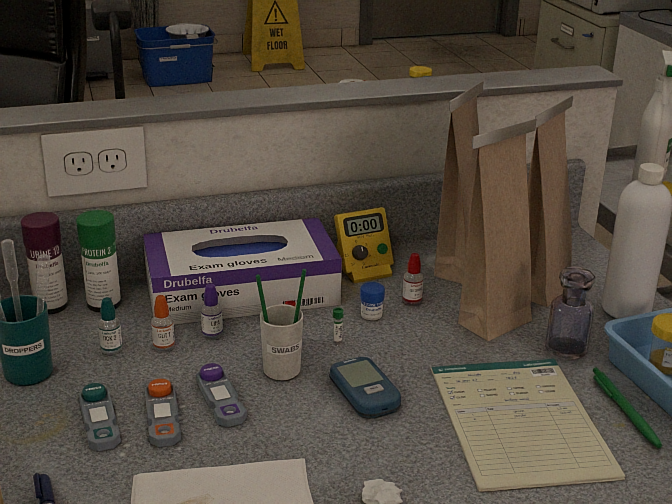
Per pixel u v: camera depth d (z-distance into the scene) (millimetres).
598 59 3476
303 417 1011
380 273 1284
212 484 907
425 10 5851
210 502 885
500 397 1044
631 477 934
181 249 1201
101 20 1594
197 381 1057
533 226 1210
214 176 1267
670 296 2007
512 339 1156
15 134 1164
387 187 1324
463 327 1178
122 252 1251
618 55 3378
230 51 5505
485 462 945
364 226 1281
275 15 5146
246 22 5346
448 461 952
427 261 1332
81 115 1188
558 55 3733
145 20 5185
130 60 5341
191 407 1022
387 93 1291
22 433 975
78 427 987
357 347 1133
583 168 1407
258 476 918
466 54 5589
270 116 1252
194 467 935
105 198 1236
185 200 1256
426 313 1206
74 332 1149
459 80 1351
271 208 1286
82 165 1201
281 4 5141
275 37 5170
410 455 959
